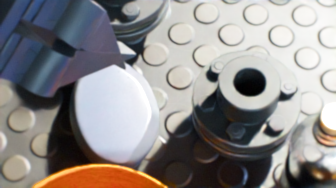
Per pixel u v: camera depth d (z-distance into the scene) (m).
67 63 0.327
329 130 0.432
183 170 0.526
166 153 0.532
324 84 0.555
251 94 0.522
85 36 0.326
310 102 0.549
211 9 0.584
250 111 0.481
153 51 0.568
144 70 0.561
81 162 0.529
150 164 0.528
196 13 0.583
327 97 0.550
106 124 0.514
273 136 0.492
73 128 0.521
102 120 0.515
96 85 0.528
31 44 0.318
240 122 0.495
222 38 0.573
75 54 0.342
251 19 0.580
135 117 0.517
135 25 0.535
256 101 0.482
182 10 0.584
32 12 0.310
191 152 0.532
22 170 0.526
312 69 0.561
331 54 0.566
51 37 0.365
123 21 0.532
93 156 0.510
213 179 0.523
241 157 0.503
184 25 0.578
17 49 0.314
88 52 0.351
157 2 0.539
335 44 0.570
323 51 0.567
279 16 0.581
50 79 0.326
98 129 0.513
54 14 0.318
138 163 0.515
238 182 0.522
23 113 0.546
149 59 0.565
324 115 0.431
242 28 0.577
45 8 0.313
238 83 0.507
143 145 0.512
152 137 0.518
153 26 0.549
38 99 0.551
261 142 0.490
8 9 0.283
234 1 0.587
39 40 0.325
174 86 0.555
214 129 0.495
